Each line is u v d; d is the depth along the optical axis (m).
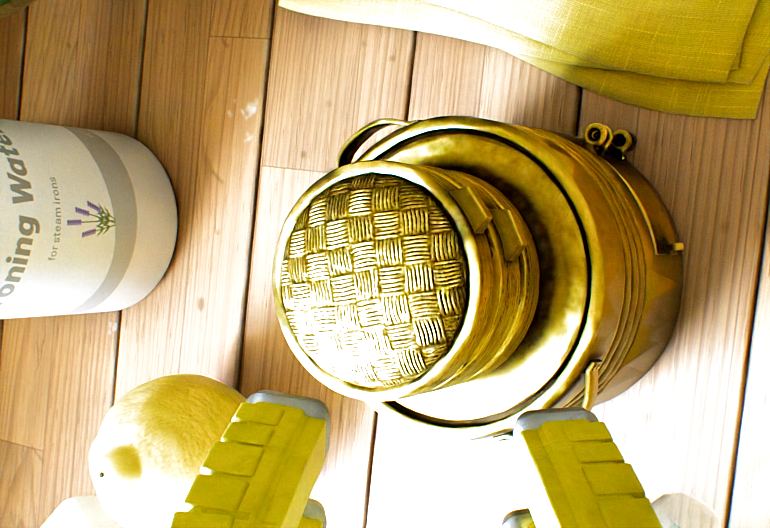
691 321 0.416
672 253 0.409
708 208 0.413
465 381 0.354
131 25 0.539
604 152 0.413
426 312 0.317
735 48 0.403
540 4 0.436
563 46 0.432
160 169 0.522
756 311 0.407
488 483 0.455
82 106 0.554
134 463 0.435
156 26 0.532
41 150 0.466
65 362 0.561
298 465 0.261
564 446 0.269
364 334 0.324
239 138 0.510
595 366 0.357
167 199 0.518
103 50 0.547
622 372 0.394
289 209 0.498
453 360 0.319
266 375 0.505
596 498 0.254
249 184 0.508
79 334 0.557
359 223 0.324
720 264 0.411
